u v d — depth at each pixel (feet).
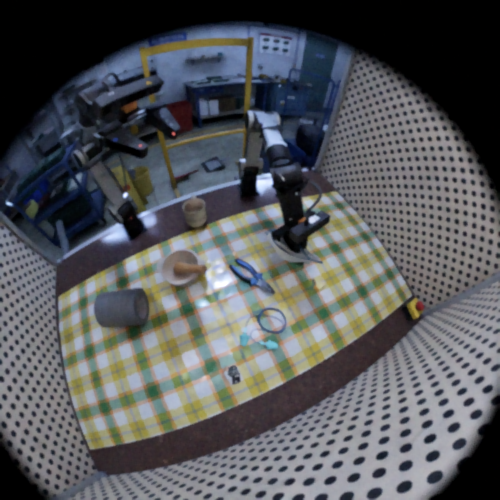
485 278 0.988
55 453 0.946
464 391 0.460
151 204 5.683
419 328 1.796
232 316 2.033
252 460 1.147
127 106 0.579
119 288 2.115
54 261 2.127
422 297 2.044
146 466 1.440
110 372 1.777
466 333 0.825
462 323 0.987
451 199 1.112
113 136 0.633
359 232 2.501
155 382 1.775
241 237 2.377
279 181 1.253
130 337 1.916
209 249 2.305
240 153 6.819
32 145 3.946
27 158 4.629
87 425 1.529
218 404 1.729
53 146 5.100
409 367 1.177
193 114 7.749
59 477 0.782
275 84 6.333
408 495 0.253
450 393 0.546
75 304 2.027
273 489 0.707
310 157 6.071
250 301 2.093
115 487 1.021
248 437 1.619
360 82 1.128
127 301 1.662
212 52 4.674
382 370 1.526
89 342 1.874
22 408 0.863
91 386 1.701
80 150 1.056
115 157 7.141
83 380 1.714
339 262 2.297
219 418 1.682
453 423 0.376
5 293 1.087
